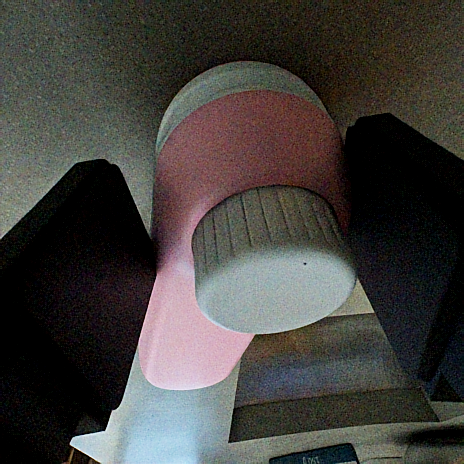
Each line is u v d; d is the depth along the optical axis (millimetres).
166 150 57
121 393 53
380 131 51
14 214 96
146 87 73
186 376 122
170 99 76
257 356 496
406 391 476
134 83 72
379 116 57
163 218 60
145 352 111
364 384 476
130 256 64
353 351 510
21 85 71
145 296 69
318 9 67
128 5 62
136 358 184
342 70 76
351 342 521
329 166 50
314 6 66
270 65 63
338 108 83
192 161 50
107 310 52
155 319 91
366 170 54
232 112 51
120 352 55
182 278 75
